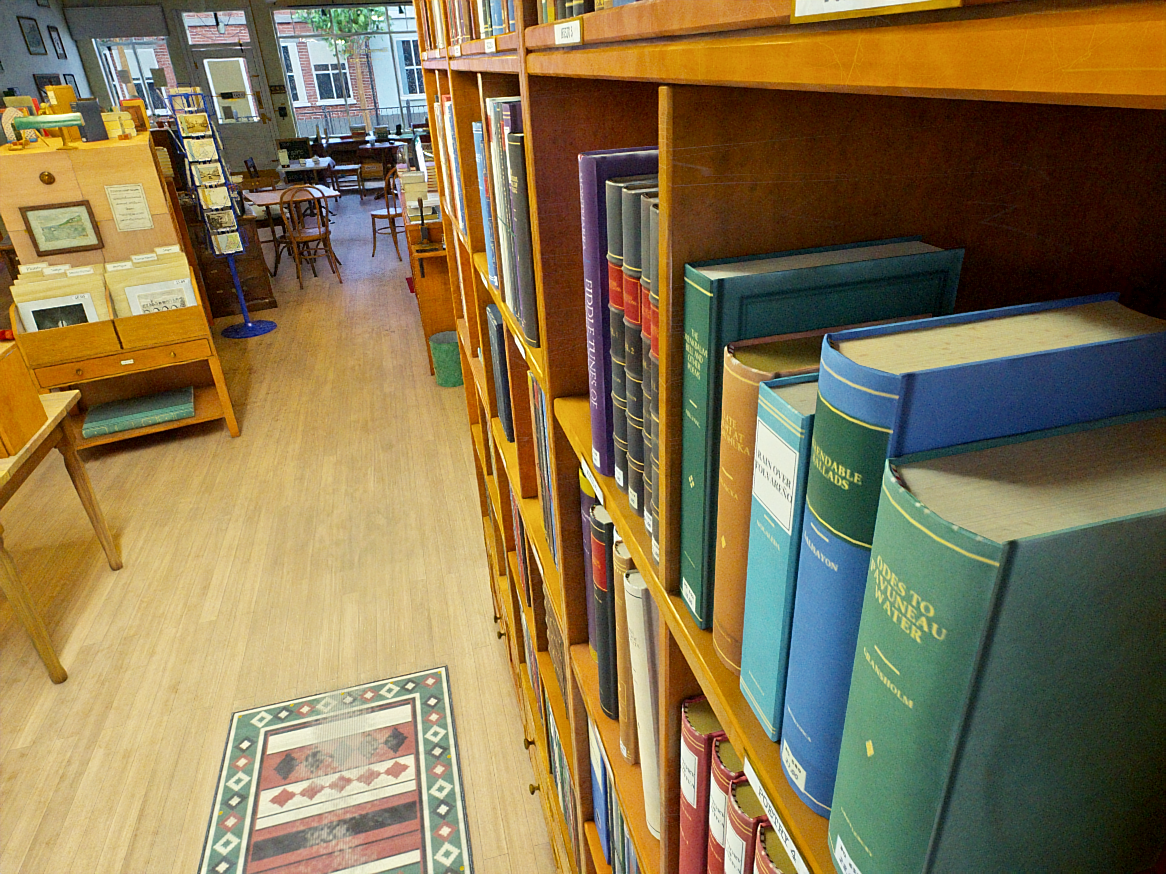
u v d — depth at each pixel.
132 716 2.352
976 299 0.454
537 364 0.879
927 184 0.412
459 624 2.654
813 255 0.405
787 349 0.372
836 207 0.404
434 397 4.464
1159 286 0.487
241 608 2.796
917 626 0.241
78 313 3.697
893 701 0.261
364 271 7.287
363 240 8.583
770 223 0.398
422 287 4.517
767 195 0.391
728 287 0.366
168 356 3.800
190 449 4.005
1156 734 0.274
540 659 1.406
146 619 2.768
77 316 3.697
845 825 0.311
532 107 0.662
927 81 0.184
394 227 7.874
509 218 0.947
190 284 3.884
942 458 0.259
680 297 0.404
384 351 5.225
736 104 0.366
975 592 0.220
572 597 0.917
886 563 0.252
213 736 2.264
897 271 0.386
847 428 0.266
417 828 1.952
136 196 3.907
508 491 1.649
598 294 0.565
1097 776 0.277
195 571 3.019
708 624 0.464
